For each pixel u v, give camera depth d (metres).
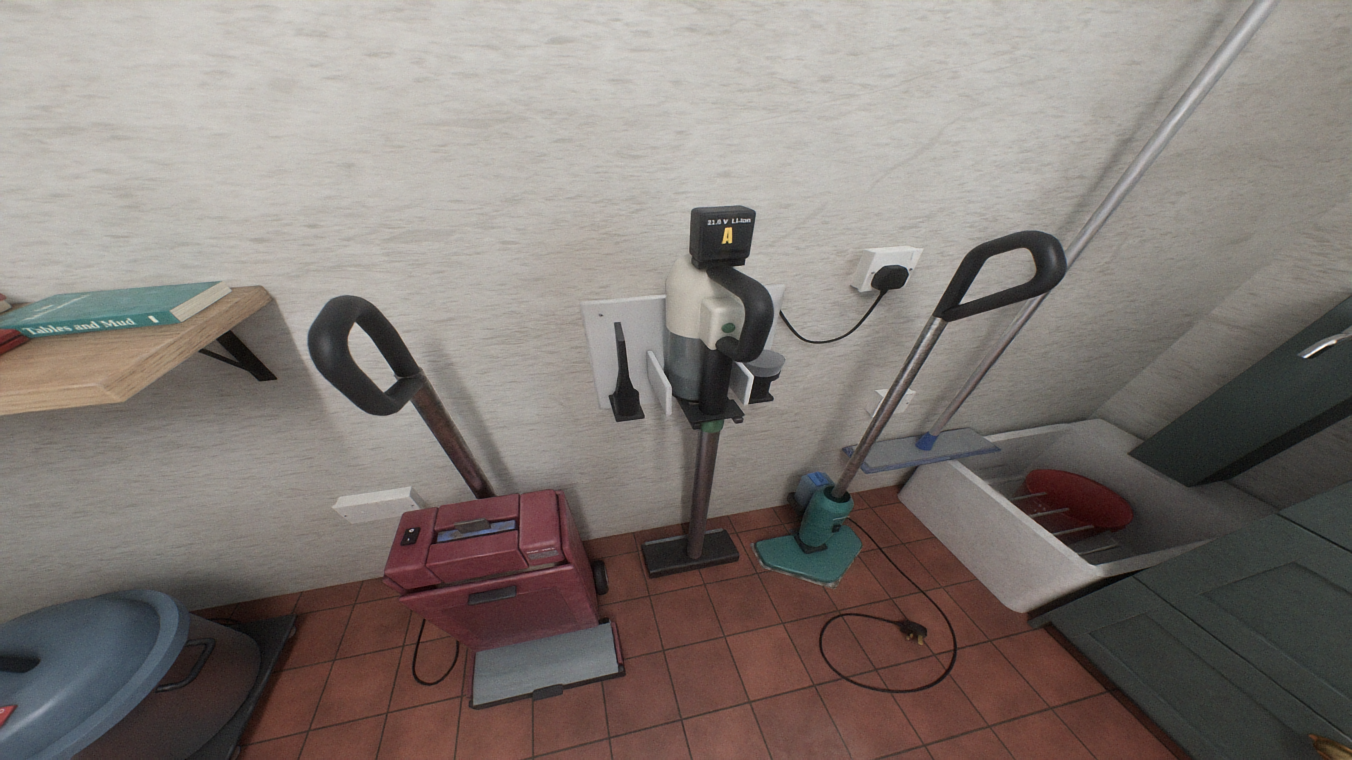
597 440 0.914
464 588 0.628
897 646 0.985
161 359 0.386
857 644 0.991
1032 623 1.012
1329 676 0.582
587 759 0.821
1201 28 0.543
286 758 0.831
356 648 1.005
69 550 0.830
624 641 1.007
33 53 0.363
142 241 0.479
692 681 0.932
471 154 0.482
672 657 0.974
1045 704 0.883
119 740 0.670
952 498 1.145
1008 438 1.209
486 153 0.484
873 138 0.561
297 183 0.469
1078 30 0.515
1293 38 0.577
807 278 0.709
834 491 0.983
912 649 0.979
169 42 0.374
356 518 0.890
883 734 0.845
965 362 0.980
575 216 0.556
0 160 0.407
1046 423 1.307
